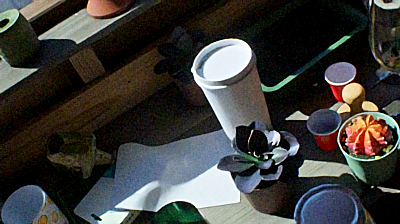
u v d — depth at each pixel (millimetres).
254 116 809
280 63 926
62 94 1053
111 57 1060
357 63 919
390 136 710
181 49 914
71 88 1055
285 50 943
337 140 802
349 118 824
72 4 921
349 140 721
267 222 770
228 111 793
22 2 2719
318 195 561
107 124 1027
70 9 924
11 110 1019
